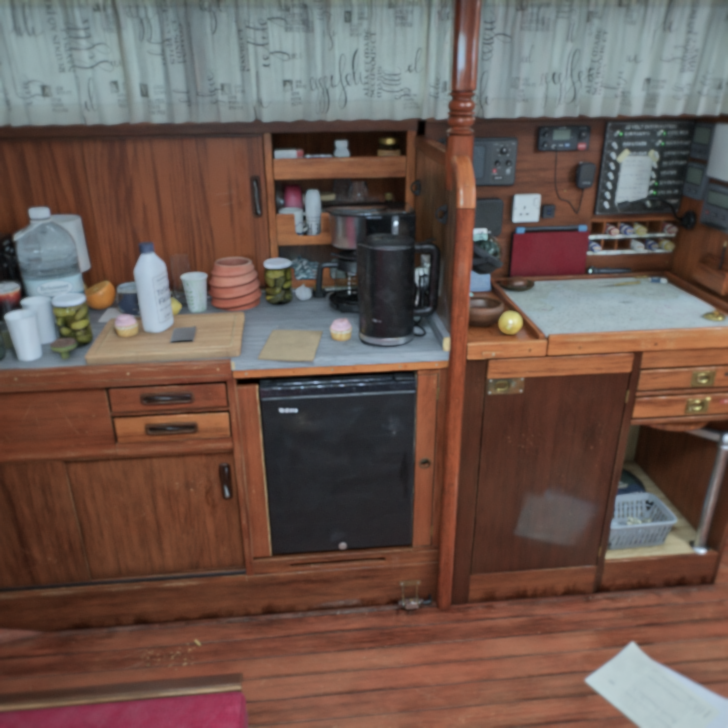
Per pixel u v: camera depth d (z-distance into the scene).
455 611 2.133
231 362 1.741
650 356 1.847
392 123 2.091
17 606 2.015
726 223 2.028
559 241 2.272
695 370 1.880
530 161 2.181
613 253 2.340
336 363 1.771
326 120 1.844
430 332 1.914
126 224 2.162
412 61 1.818
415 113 1.884
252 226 2.205
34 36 1.698
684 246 2.289
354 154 2.425
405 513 2.007
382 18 1.756
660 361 1.857
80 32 1.704
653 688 1.860
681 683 1.875
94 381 1.712
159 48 1.742
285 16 1.728
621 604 2.155
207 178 2.128
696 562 2.186
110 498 1.922
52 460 1.830
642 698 1.831
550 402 1.877
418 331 1.922
